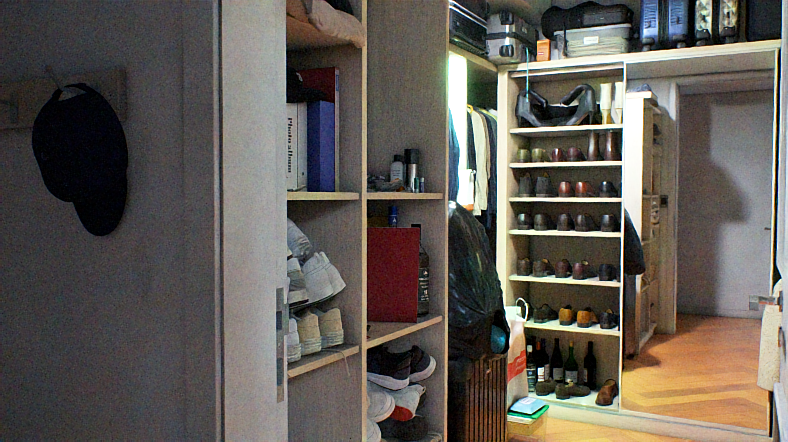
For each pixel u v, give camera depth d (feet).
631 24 12.623
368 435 6.257
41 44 4.416
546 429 12.703
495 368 8.878
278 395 4.230
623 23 12.684
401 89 7.591
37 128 3.817
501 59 13.082
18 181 4.576
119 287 4.136
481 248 8.498
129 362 4.115
